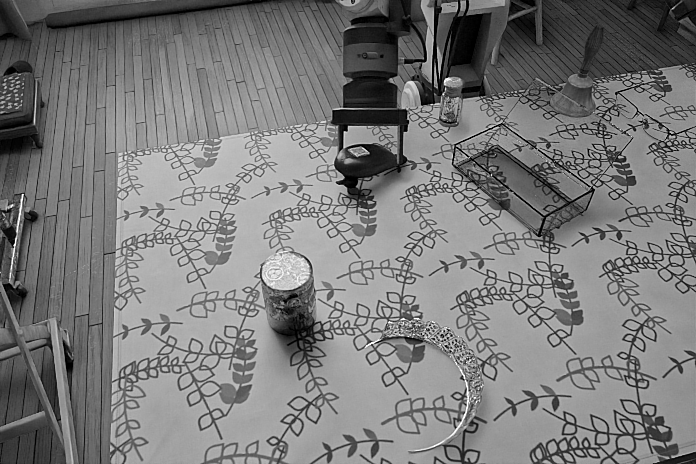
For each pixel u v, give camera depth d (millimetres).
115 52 2793
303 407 684
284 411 681
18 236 1852
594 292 796
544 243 858
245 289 804
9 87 2287
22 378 1600
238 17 3021
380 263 834
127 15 2980
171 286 809
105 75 2650
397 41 912
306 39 2858
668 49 2766
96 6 3026
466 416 672
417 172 969
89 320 1730
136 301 792
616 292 796
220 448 651
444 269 826
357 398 691
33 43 2853
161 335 754
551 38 2847
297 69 2671
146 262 839
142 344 745
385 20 900
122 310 782
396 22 880
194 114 2438
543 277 814
